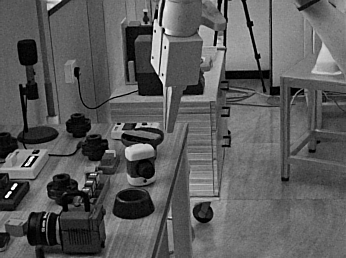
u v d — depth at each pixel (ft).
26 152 5.845
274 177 12.430
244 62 17.881
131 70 10.777
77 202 4.971
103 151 5.804
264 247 10.223
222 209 11.406
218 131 10.863
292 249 10.126
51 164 5.837
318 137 13.697
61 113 9.767
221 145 11.589
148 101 10.244
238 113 15.620
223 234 10.645
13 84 7.886
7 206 5.055
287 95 11.702
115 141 6.246
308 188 11.947
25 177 5.547
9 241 4.659
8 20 7.742
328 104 14.925
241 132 14.538
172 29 4.061
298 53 16.267
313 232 10.548
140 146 5.273
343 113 15.271
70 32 10.264
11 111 7.814
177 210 6.727
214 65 11.646
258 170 12.743
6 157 5.572
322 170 12.592
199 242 10.460
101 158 5.861
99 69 12.072
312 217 10.986
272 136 14.242
